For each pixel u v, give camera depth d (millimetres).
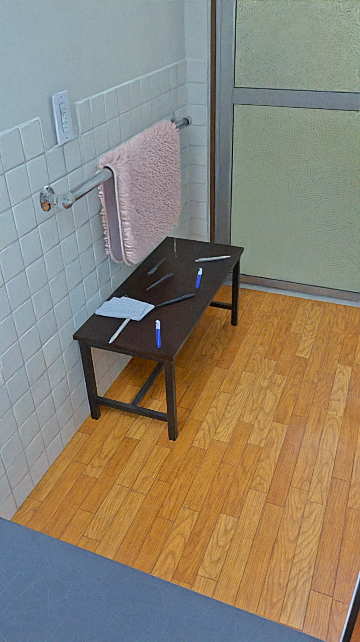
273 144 2151
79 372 1704
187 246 2100
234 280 2138
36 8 1214
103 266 1727
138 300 1766
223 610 513
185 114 2150
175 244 2054
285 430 1746
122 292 1813
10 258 1276
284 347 2125
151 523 1465
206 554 1384
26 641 493
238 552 1386
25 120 1248
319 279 2396
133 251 1687
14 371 1374
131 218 1638
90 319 1677
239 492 1544
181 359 2075
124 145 1606
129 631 498
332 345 2128
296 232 2316
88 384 1721
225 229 2422
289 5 1874
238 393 1902
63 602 523
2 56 1140
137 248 1718
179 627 500
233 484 1569
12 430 1414
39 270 1397
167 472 1612
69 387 1662
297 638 490
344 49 1884
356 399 1862
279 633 494
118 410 1843
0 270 1250
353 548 1388
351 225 2212
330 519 1462
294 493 1537
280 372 1995
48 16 1258
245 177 2268
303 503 1508
